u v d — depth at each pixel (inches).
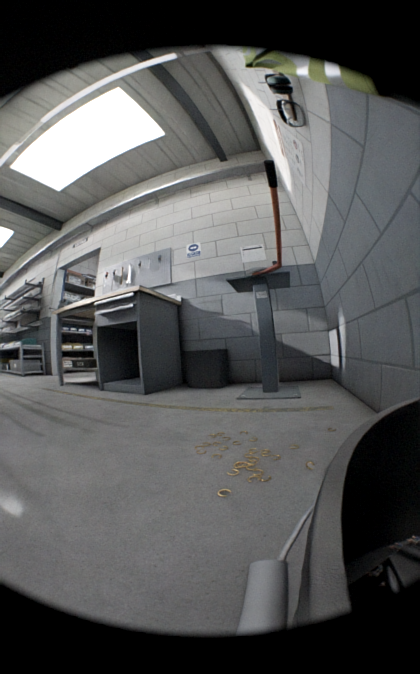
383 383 21.83
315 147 17.11
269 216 65.33
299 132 17.34
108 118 35.62
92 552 4.14
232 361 68.56
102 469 14.57
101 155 65.50
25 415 27.37
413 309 13.93
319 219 37.45
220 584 2.72
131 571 3.27
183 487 12.64
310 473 12.76
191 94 23.97
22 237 117.24
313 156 20.33
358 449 3.25
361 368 31.24
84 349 137.99
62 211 102.93
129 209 90.95
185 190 79.21
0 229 102.07
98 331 60.54
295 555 4.24
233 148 66.18
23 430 20.51
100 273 92.98
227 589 2.31
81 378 93.36
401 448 4.16
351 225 22.54
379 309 22.12
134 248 86.18
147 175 86.19
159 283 78.91
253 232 67.40
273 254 64.87
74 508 8.00
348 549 2.72
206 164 76.34
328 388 44.93
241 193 69.29
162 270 78.83
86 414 32.77
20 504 6.26
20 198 71.13
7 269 163.22
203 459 17.72
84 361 68.42
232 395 48.74
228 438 22.97
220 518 8.60
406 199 8.37
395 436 4.23
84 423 27.65
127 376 70.92
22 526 4.13
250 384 63.05
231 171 65.61
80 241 103.46
